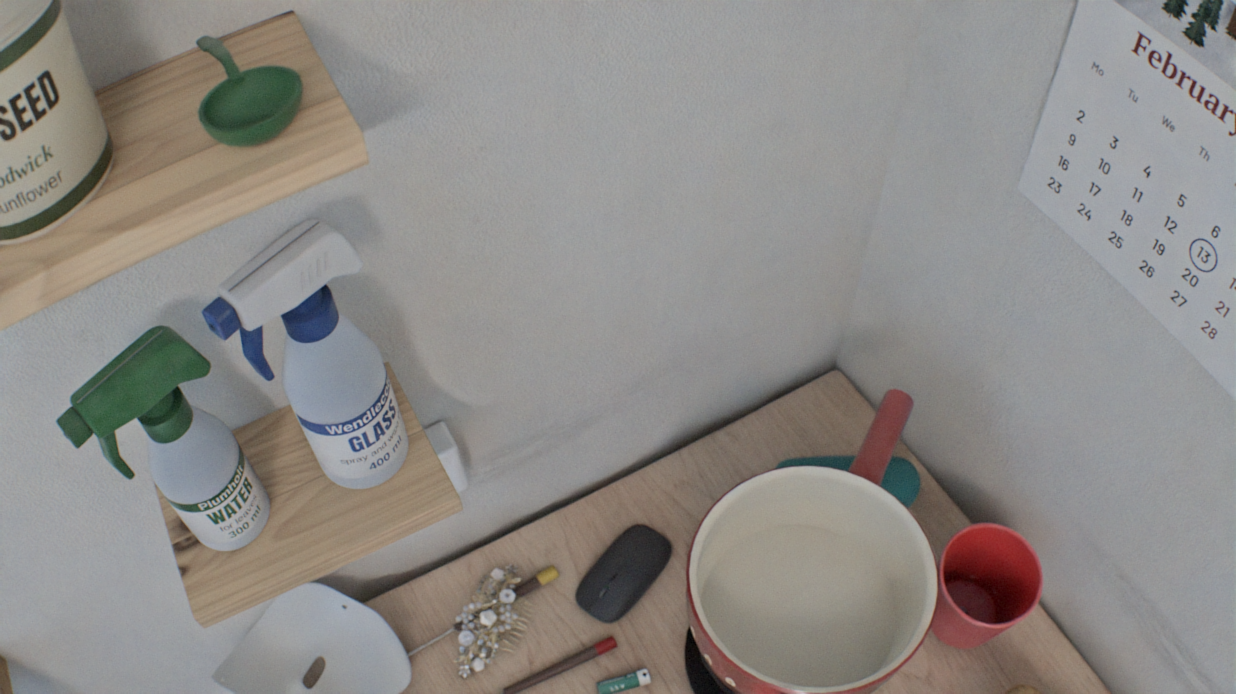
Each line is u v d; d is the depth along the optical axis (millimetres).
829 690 622
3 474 518
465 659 823
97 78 394
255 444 617
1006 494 881
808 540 784
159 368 455
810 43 673
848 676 703
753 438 990
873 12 684
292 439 621
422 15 486
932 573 682
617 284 757
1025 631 841
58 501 566
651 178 689
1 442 501
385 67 497
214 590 543
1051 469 803
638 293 781
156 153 359
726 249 805
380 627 798
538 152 610
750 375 991
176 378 470
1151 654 745
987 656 826
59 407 516
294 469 606
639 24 576
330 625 805
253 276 450
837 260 922
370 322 634
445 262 634
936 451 968
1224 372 569
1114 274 640
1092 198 631
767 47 653
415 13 482
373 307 625
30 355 476
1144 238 598
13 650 635
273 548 566
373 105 511
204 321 546
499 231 642
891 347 971
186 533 568
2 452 506
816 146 770
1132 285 627
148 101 386
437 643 832
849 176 828
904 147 818
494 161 594
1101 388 705
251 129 337
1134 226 603
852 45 700
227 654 825
